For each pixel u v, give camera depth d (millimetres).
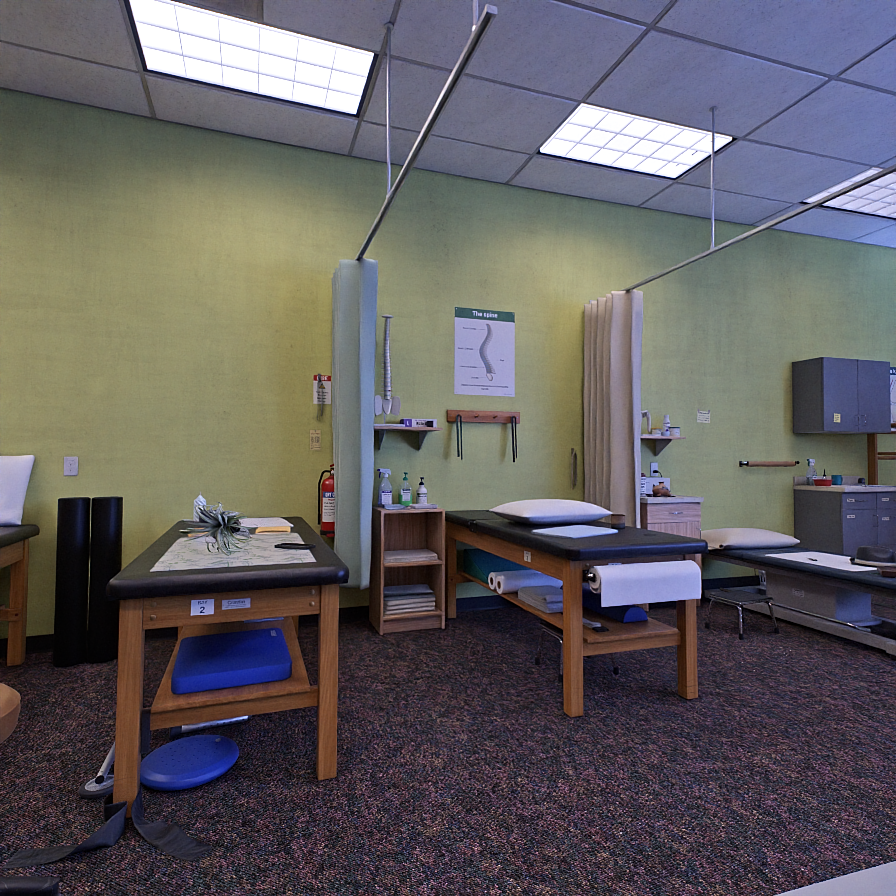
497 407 4382
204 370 3707
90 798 1929
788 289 5377
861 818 1854
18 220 3402
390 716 2516
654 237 4895
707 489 5024
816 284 5492
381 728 2406
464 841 1707
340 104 3533
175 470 3639
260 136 3804
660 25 2852
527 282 4489
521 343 4461
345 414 3559
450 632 3730
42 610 3397
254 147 3840
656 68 3153
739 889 1540
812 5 2753
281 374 3863
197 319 3700
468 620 4009
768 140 3863
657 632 2677
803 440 5400
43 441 3414
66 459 3444
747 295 5216
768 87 3326
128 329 3571
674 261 4958
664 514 4337
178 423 3650
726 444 5104
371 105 3466
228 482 3739
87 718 2524
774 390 5298
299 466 3888
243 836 1734
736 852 1680
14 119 3411
